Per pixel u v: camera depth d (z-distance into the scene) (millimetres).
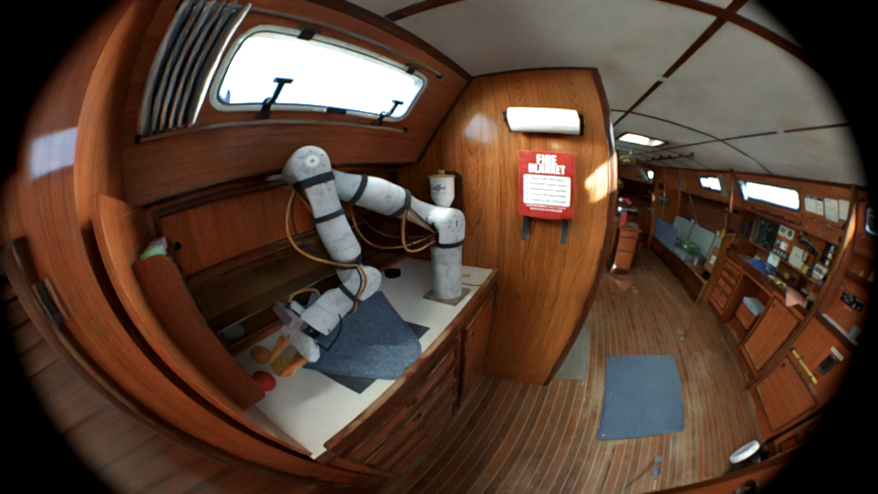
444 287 764
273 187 552
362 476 324
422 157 957
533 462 547
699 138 714
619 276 2462
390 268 997
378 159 766
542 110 586
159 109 81
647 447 312
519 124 644
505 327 1107
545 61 506
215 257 424
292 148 452
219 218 423
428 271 1031
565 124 573
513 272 984
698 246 1839
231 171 348
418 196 1043
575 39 295
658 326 1376
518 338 1098
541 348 1059
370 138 648
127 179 108
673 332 1212
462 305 760
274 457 137
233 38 90
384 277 985
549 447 631
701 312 1267
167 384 66
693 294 1531
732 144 409
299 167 391
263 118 299
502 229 936
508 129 743
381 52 366
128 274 68
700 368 651
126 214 85
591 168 685
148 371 52
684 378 673
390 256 1190
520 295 1008
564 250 850
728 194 1016
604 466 336
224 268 430
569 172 692
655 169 2732
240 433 116
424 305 769
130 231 96
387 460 375
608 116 552
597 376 1094
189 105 136
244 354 455
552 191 747
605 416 723
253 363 430
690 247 1877
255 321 608
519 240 921
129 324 57
